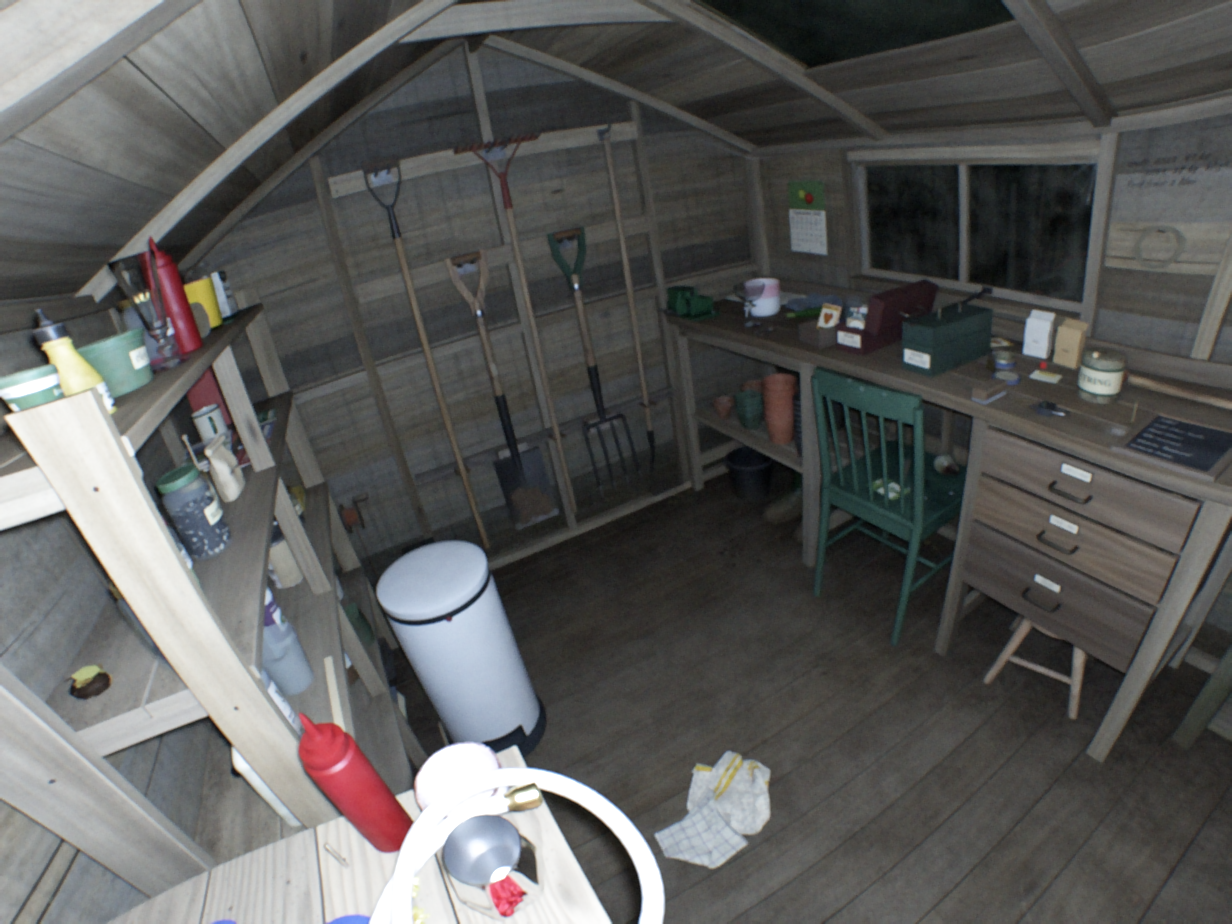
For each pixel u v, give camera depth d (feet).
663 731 5.256
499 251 6.576
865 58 4.349
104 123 1.790
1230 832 3.288
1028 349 4.817
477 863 1.563
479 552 4.971
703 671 5.859
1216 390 3.626
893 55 4.125
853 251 6.827
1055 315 4.643
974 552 4.587
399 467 6.966
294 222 5.555
